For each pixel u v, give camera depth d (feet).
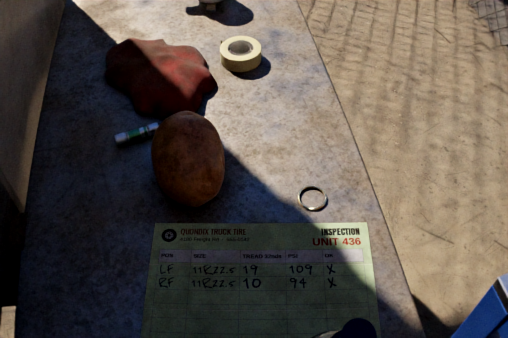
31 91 2.067
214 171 1.610
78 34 2.382
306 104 2.026
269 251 1.601
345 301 1.487
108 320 1.451
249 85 2.101
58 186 1.775
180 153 1.603
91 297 1.498
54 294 1.500
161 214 1.697
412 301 1.484
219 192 1.754
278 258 1.585
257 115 1.988
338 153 1.861
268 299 1.496
